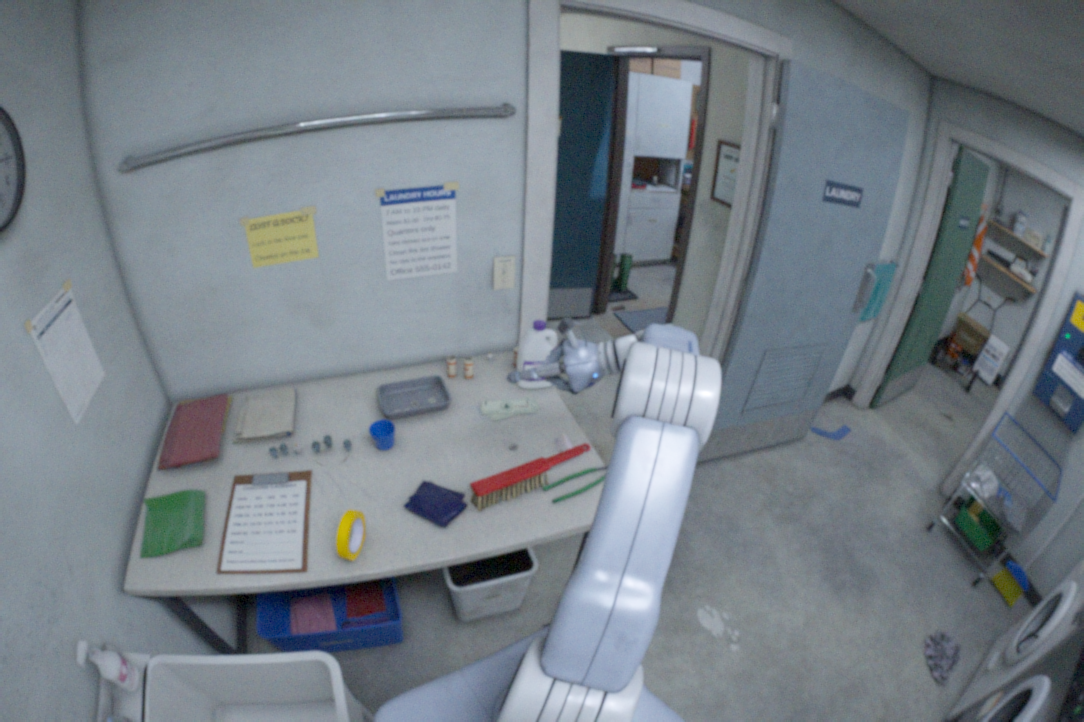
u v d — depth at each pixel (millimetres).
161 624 924
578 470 1167
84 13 673
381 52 1022
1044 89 495
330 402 1405
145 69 844
